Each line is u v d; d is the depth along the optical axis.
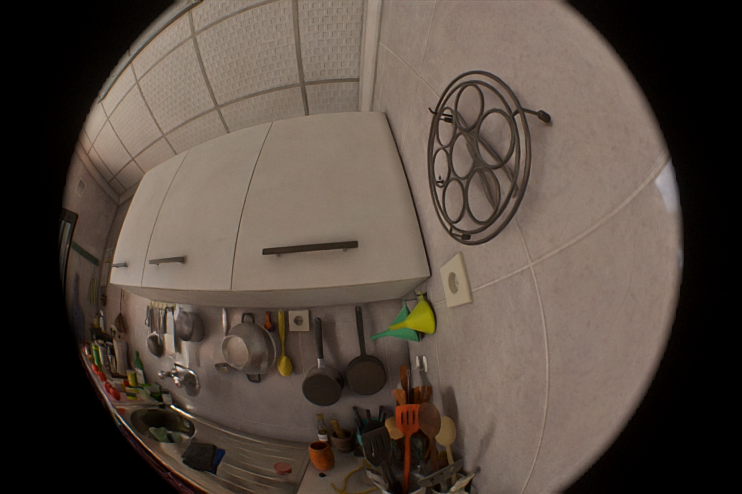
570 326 0.100
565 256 0.114
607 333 0.055
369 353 0.672
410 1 0.212
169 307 0.599
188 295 0.440
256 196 0.495
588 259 0.088
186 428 0.300
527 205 0.159
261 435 0.459
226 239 0.437
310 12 0.411
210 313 0.659
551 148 0.110
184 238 0.424
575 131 0.076
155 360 0.465
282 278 0.410
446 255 0.365
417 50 0.302
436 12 0.165
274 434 0.475
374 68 0.750
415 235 0.476
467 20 0.120
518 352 0.165
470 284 0.284
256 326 0.638
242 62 0.566
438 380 0.396
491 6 0.065
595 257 0.080
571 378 0.079
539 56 0.068
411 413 0.317
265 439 0.435
